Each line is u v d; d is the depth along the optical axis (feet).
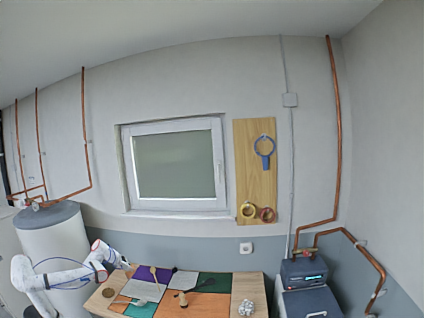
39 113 4.679
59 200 3.241
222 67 3.709
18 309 3.447
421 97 1.448
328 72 3.356
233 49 3.614
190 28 3.122
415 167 1.691
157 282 3.960
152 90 4.004
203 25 3.045
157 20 2.703
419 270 1.306
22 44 2.084
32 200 3.000
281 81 3.565
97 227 4.822
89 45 3.030
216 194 4.327
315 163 3.685
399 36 1.530
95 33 2.667
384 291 1.844
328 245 3.869
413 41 1.306
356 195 3.330
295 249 3.605
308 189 3.783
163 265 4.635
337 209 3.727
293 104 3.458
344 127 3.468
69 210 3.672
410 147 1.783
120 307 3.083
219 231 4.228
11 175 5.433
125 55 3.917
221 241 4.259
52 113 4.572
